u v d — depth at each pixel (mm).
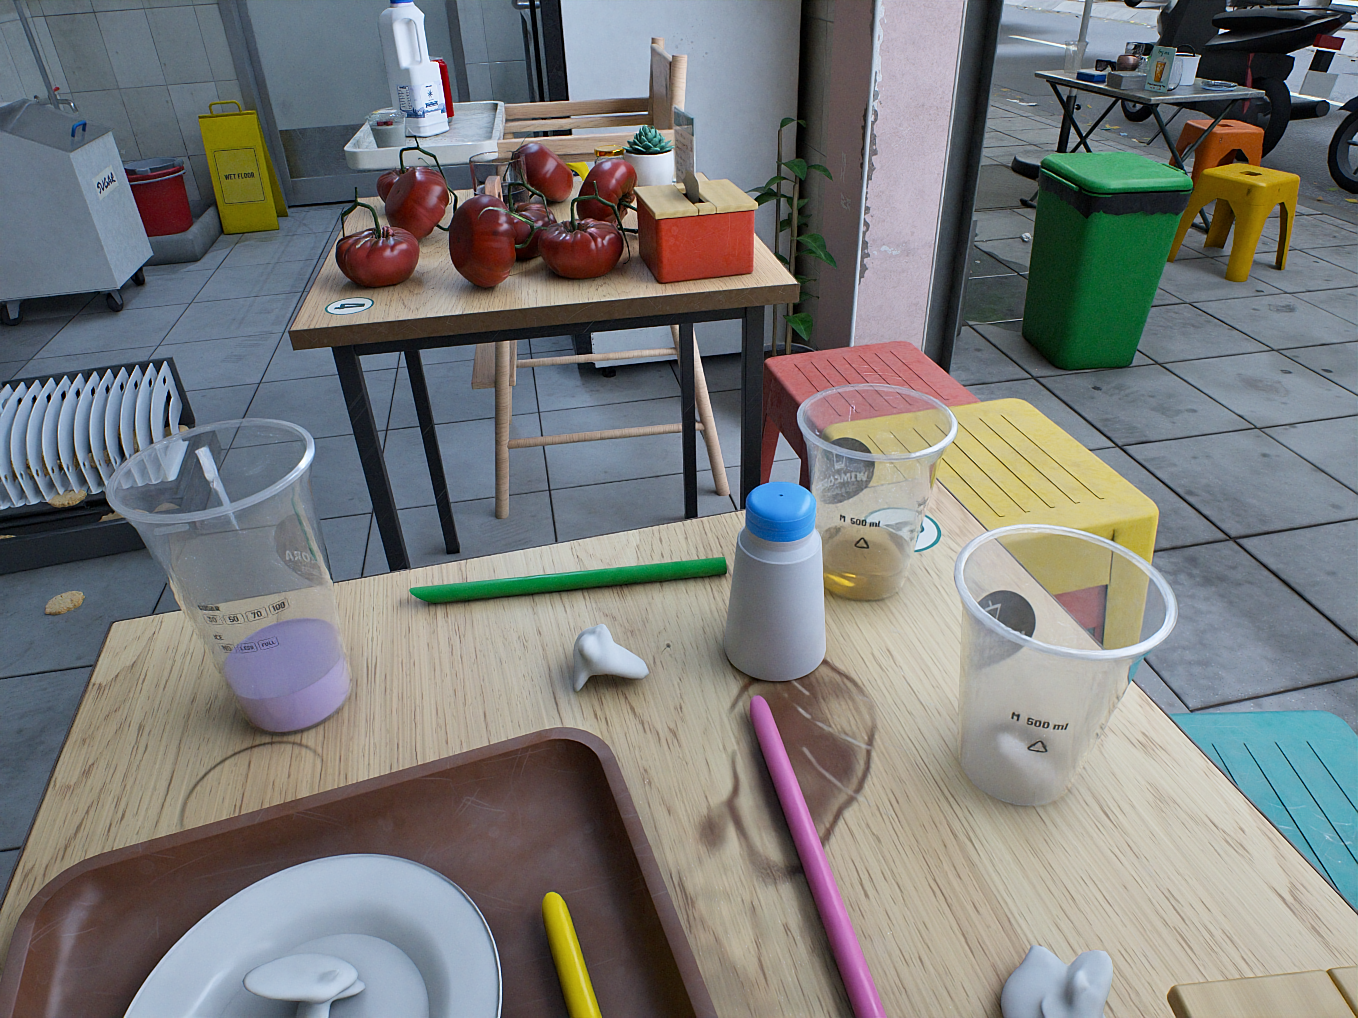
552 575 585
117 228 3072
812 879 397
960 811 436
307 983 338
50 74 3652
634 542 634
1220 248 3397
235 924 372
